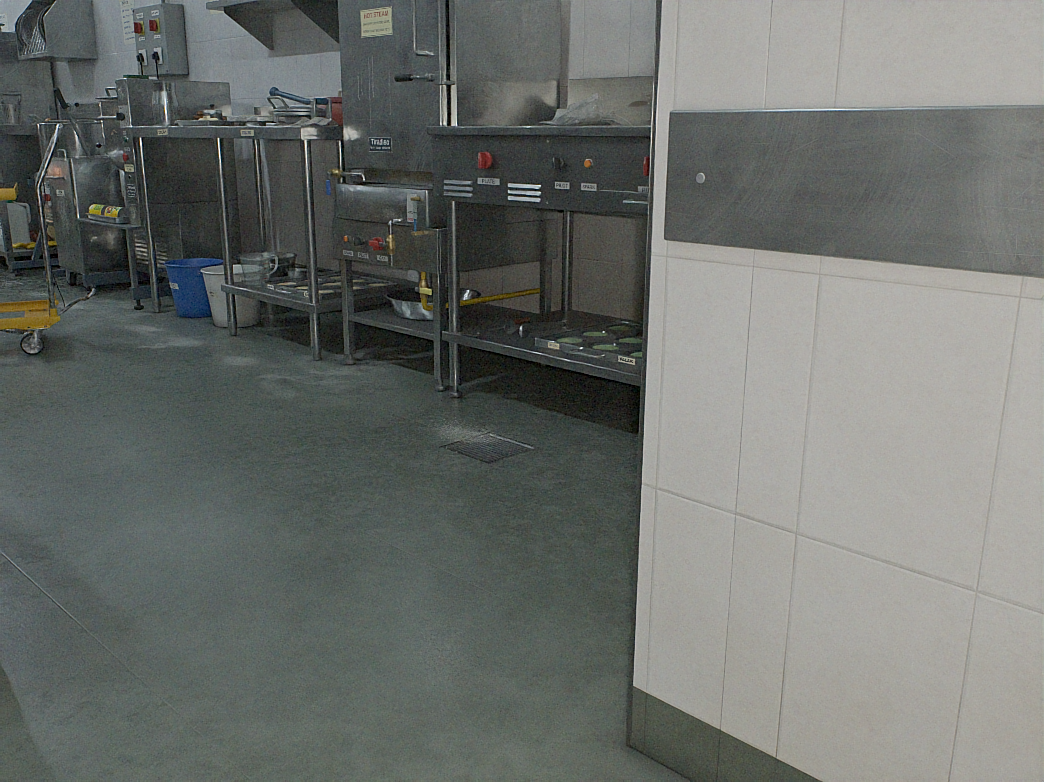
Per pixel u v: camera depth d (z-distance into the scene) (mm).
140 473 2415
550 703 1451
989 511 930
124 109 4423
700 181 1078
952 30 872
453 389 3117
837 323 1006
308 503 2226
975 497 937
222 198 3883
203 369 3468
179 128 3959
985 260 879
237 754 1330
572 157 2519
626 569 1897
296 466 2471
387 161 3214
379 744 1353
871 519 1020
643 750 1331
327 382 3296
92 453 2563
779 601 1123
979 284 897
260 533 2059
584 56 3266
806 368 1041
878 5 915
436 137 2885
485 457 2546
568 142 2519
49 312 3925
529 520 2134
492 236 3196
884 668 1042
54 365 3517
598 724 1400
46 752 1332
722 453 1142
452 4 2906
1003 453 910
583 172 2502
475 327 3130
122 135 4493
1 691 1476
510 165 2686
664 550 1235
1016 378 889
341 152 4240
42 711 1426
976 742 983
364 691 1480
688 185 1092
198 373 3410
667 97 1103
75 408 2976
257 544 2004
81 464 2478
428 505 2217
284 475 2406
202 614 1713
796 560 1096
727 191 1058
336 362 3581
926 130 894
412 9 2908
